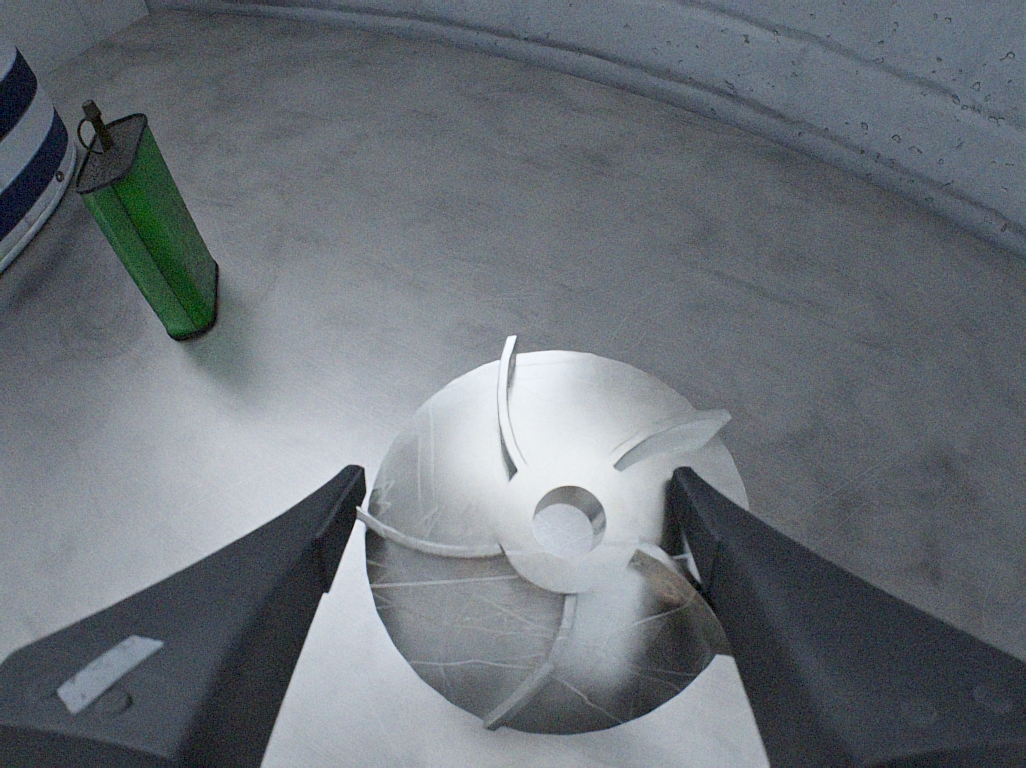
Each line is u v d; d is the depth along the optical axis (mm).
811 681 71
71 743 57
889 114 388
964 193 394
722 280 367
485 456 156
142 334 350
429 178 426
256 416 315
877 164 426
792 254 381
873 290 363
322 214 407
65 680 64
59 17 634
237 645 78
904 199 422
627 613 141
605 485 133
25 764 59
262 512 284
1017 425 302
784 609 87
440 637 139
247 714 76
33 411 318
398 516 150
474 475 154
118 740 57
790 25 382
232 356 339
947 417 307
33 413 317
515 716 131
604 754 222
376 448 304
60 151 440
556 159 437
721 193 416
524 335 343
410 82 511
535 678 122
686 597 137
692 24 426
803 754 67
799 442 302
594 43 487
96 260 394
